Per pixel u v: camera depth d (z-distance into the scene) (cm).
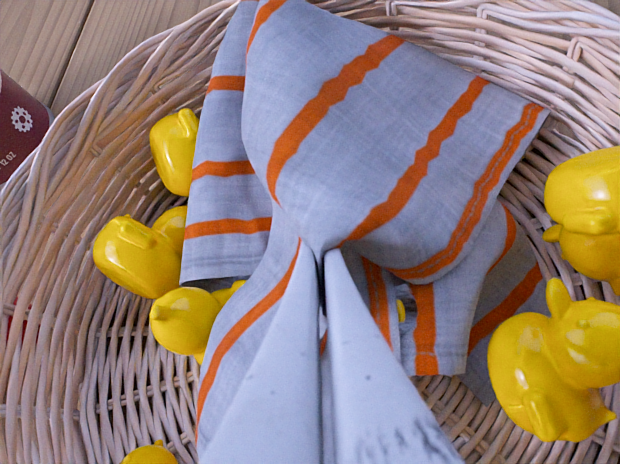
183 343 16.2
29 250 19.1
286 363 8.4
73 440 19.5
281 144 14.3
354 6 19.8
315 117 14.7
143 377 20.0
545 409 13.0
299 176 13.7
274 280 15.6
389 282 14.2
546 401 13.0
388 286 14.1
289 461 6.5
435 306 14.2
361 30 18.5
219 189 18.6
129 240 18.5
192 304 16.3
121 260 18.4
